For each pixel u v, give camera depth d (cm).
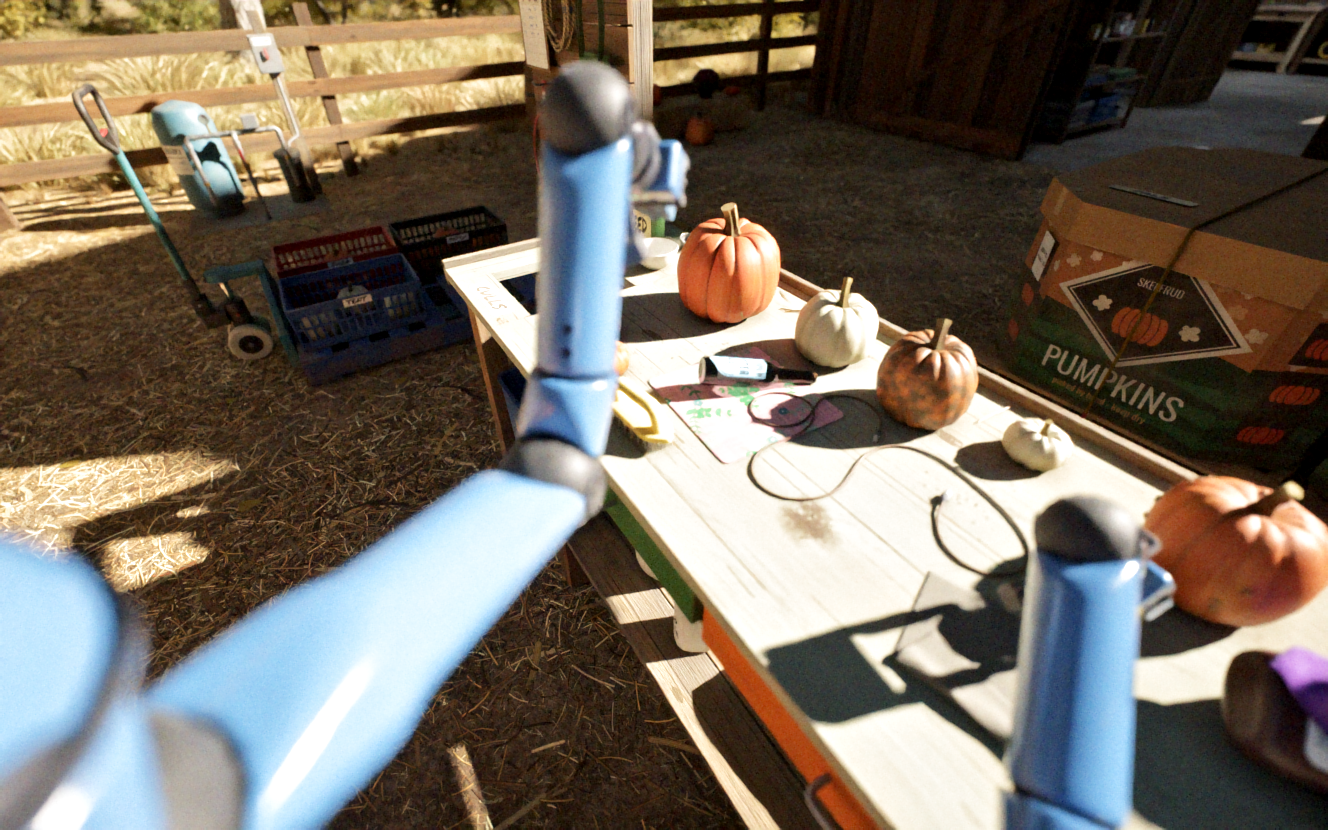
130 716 16.1
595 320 48.1
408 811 125.8
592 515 160.0
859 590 73.2
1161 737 58.5
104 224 446.6
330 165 576.1
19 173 427.7
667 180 54.1
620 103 43.1
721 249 117.9
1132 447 90.4
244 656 27.1
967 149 567.8
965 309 304.0
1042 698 43.3
